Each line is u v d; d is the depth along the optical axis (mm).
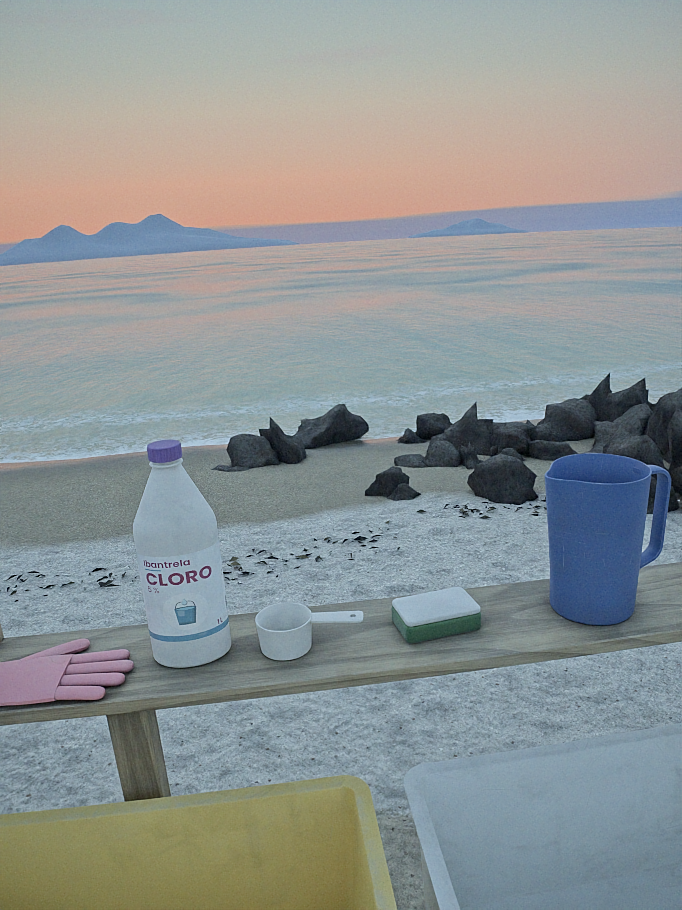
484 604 959
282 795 825
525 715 2089
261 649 874
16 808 1822
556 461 917
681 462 4596
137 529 803
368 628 917
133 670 851
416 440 6323
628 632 868
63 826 800
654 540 940
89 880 824
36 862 809
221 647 862
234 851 838
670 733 880
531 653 846
